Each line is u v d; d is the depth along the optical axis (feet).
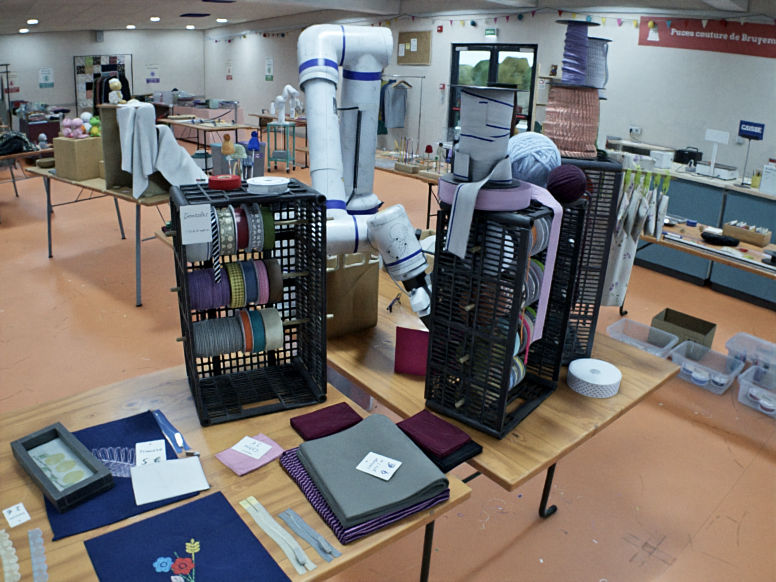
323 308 4.105
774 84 17.769
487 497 6.954
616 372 4.730
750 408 8.922
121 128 10.706
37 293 12.416
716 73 19.413
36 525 2.890
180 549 2.884
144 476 3.366
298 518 3.196
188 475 3.447
